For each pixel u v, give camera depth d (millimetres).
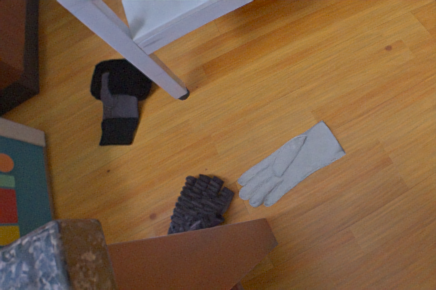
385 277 450
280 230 491
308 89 591
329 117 565
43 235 79
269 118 572
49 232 79
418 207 490
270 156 534
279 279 460
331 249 474
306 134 546
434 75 587
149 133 576
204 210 483
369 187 510
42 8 768
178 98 591
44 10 763
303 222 494
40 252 77
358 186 512
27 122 610
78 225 90
